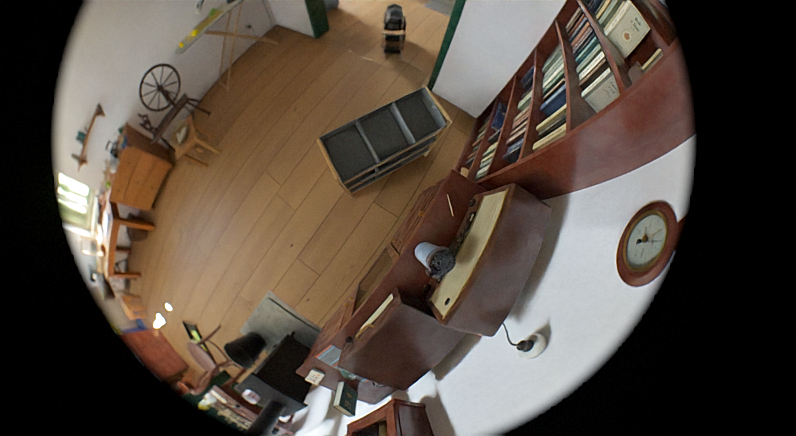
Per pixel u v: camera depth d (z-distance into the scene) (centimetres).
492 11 91.7
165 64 112.7
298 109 186.3
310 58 212.2
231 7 137.3
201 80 184.8
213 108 190.0
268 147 171.5
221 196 152.2
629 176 22.0
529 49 94.0
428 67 206.3
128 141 88.2
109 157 78.2
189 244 129.2
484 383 19.4
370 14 245.1
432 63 208.8
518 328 31.1
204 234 136.0
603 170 31.0
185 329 79.0
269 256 134.7
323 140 113.7
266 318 109.8
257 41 231.2
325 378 42.5
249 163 165.4
